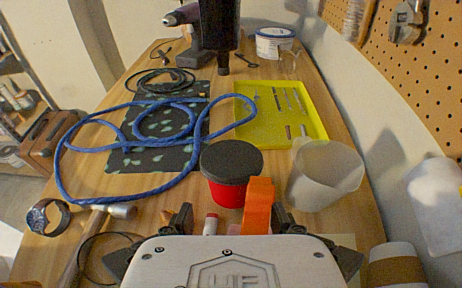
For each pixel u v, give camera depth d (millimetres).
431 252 145
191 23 577
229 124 492
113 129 472
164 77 643
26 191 1278
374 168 394
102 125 495
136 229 324
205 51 669
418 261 221
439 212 149
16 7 600
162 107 535
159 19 833
